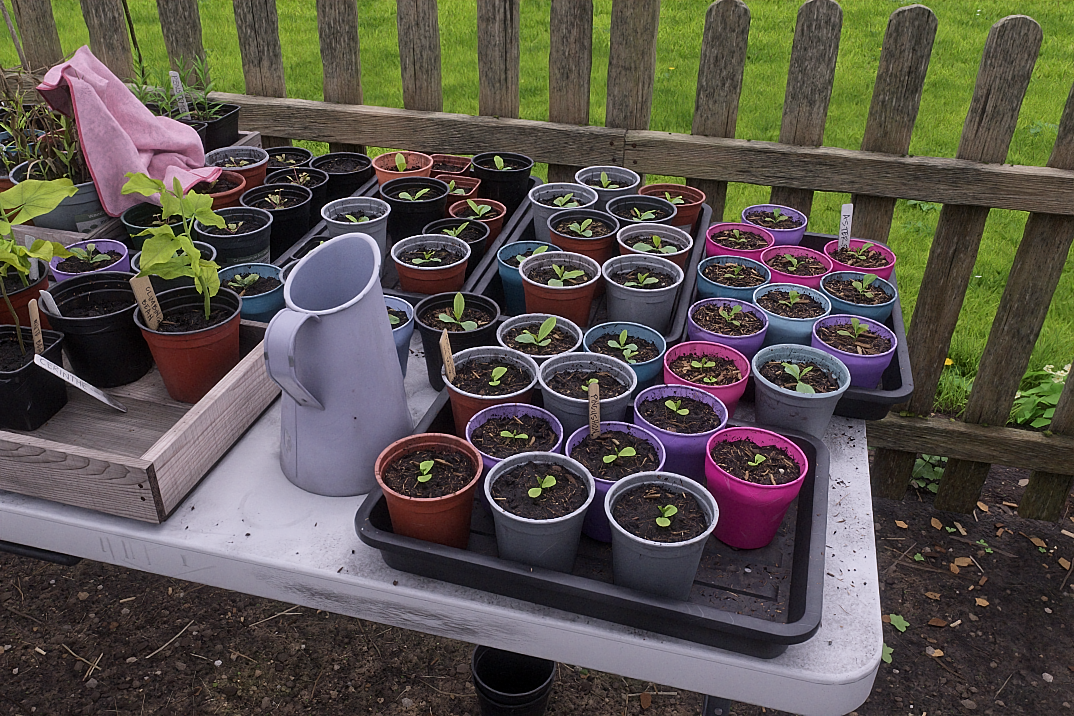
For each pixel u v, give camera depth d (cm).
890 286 103.9
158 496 76.7
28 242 96.7
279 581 76.9
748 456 78.2
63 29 531.5
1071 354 251.1
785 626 65.2
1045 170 153.1
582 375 86.0
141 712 149.1
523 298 108.2
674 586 69.6
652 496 72.1
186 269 88.1
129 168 112.2
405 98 172.8
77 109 108.8
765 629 65.0
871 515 82.8
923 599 174.6
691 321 95.8
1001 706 154.6
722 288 102.9
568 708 152.1
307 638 162.9
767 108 432.9
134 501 76.9
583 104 166.2
